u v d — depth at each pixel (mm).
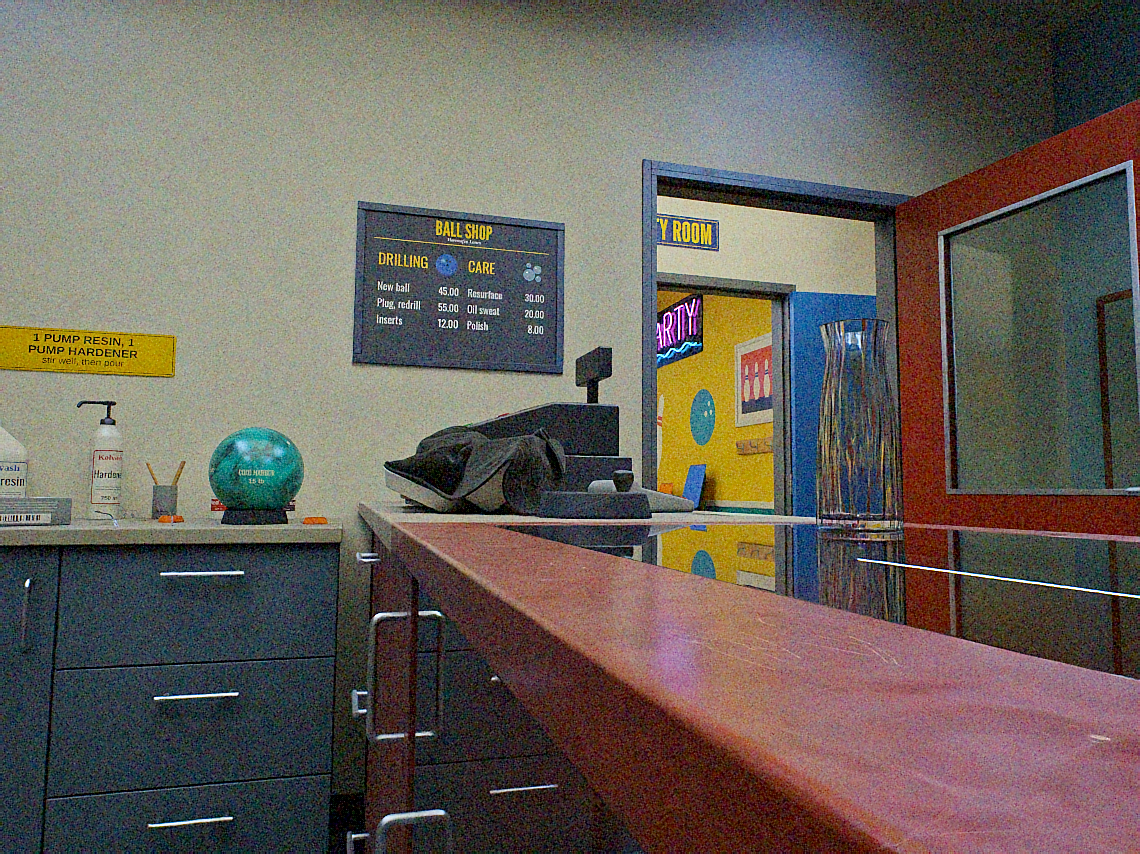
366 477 2339
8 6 2169
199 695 1603
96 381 2157
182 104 2277
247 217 2302
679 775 119
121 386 2173
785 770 94
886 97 2992
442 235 2456
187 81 2286
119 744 1590
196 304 2244
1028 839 75
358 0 2447
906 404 2842
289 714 1684
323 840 1683
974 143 3096
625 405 2591
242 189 2305
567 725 177
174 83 2275
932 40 3077
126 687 1602
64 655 1576
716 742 109
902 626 195
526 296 2518
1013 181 2474
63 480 2115
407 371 2398
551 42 2620
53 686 1581
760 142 2818
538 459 1121
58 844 1547
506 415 1403
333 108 2398
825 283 4320
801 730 108
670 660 153
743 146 2797
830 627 193
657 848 127
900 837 76
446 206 2474
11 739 1539
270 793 1662
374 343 2370
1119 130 2173
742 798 101
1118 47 2964
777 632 185
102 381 2161
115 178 2211
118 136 2222
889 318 3000
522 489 1098
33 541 1557
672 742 122
